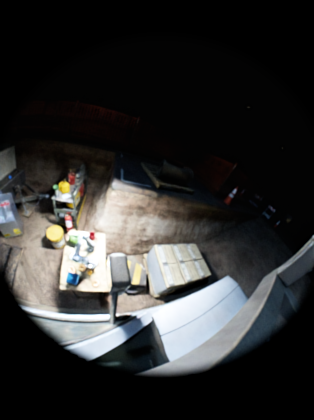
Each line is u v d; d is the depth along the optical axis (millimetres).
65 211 1654
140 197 1952
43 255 1251
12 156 1063
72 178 1790
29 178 2035
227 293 880
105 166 3224
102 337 197
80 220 2281
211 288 945
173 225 2625
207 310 648
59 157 2459
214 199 3270
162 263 1725
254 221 4923
